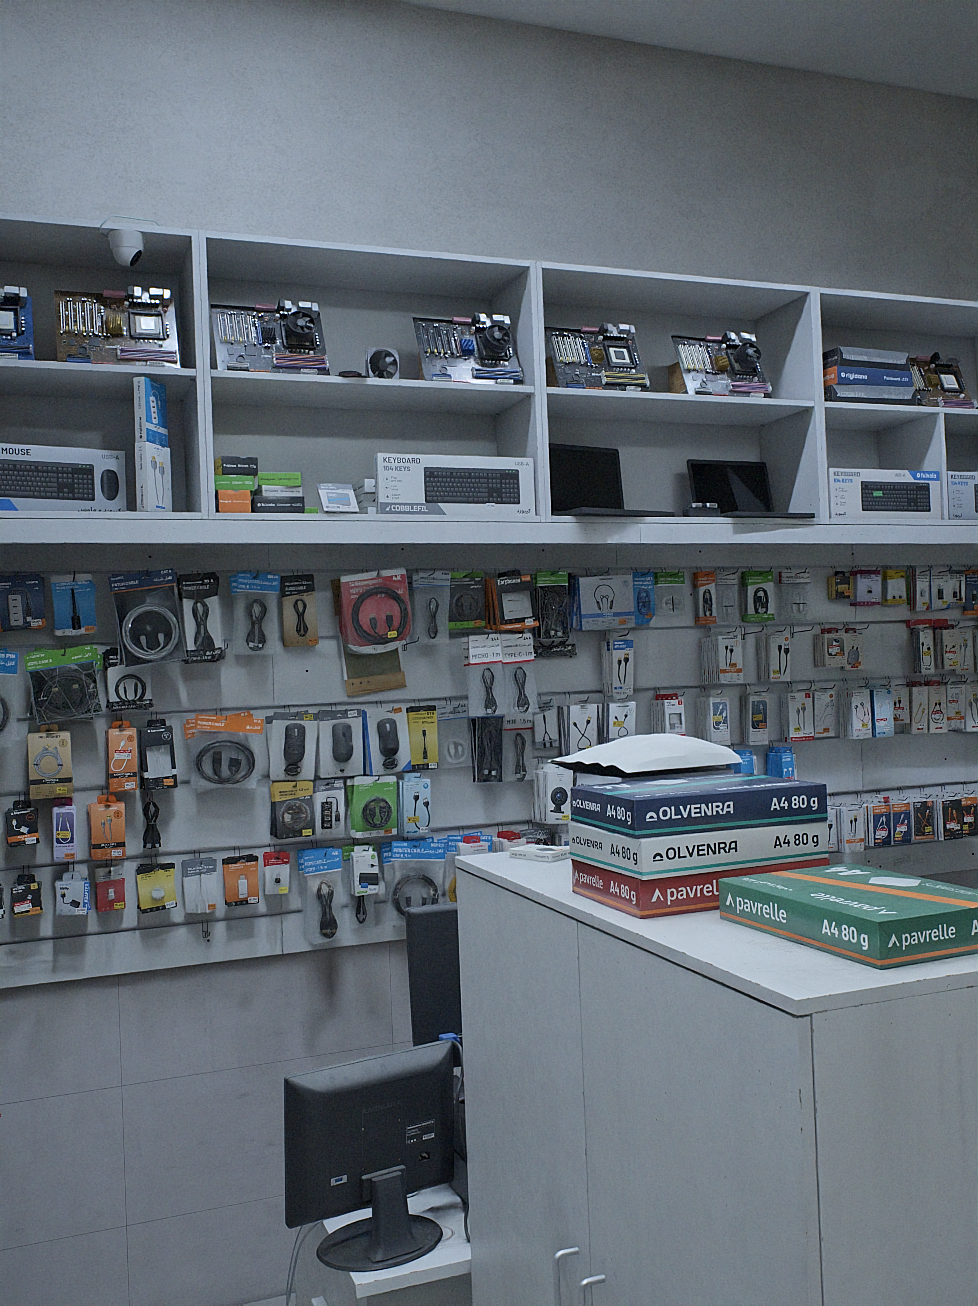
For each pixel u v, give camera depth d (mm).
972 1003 1235
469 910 2048
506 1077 1906
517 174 3823
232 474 3159
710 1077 1316
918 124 4405
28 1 3309
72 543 3014
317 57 3599
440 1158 2254
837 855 4152
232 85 3505
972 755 4374
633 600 3749
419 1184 2233
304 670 3501
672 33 3943
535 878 1866
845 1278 1170
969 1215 1226
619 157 3957
